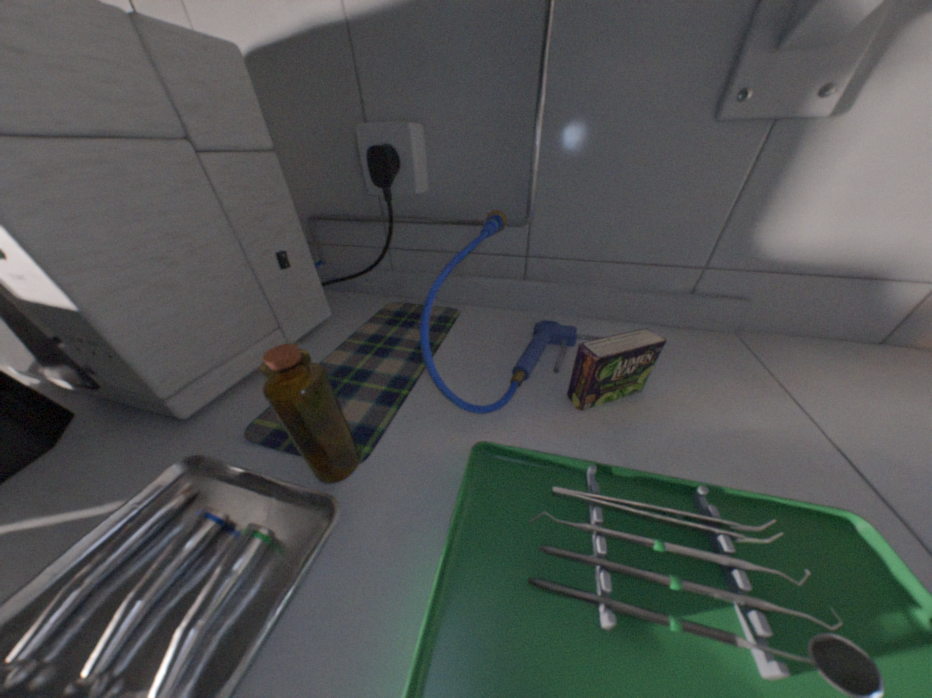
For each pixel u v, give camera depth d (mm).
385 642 164
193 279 279
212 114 274
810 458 252
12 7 170
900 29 251
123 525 215
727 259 384
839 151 302
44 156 188
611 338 286
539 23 308
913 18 246
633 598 174
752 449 261
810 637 158
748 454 257
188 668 154
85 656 159
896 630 160
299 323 410
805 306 390
